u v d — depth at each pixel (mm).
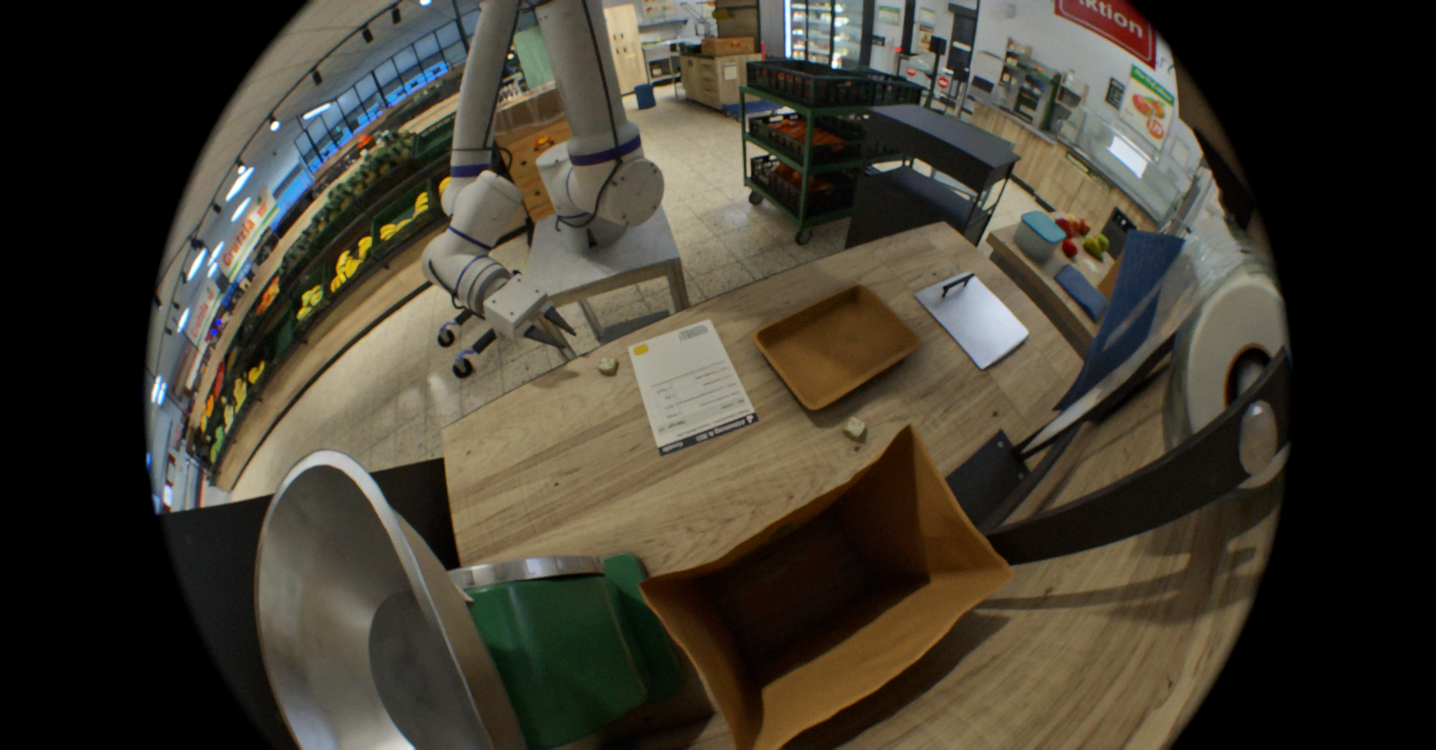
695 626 223
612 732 303
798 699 172
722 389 533
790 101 1298
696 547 425
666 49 4021
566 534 441
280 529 92
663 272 870
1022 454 412
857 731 161
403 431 1603
